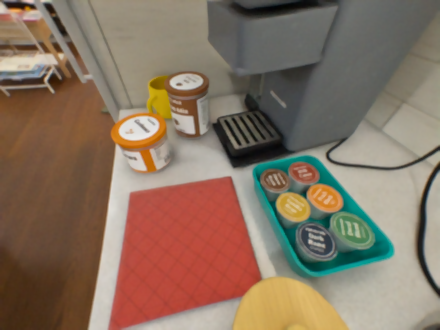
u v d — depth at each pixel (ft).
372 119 1.729
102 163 5.500
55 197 4.804
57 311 3.401
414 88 1.434
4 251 4.051
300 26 0.852
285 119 1.396
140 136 1.233
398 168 1.350
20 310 3.449
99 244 4.049
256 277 0.948
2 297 3.580
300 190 1.221
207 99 1.488
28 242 4.136
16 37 7.653
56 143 6.053
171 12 1.522
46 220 4.427
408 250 1.059
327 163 1.446
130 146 1.187
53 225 4.347
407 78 1.461
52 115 6.990
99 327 0.868
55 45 11.174
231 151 1.406
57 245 4.070
